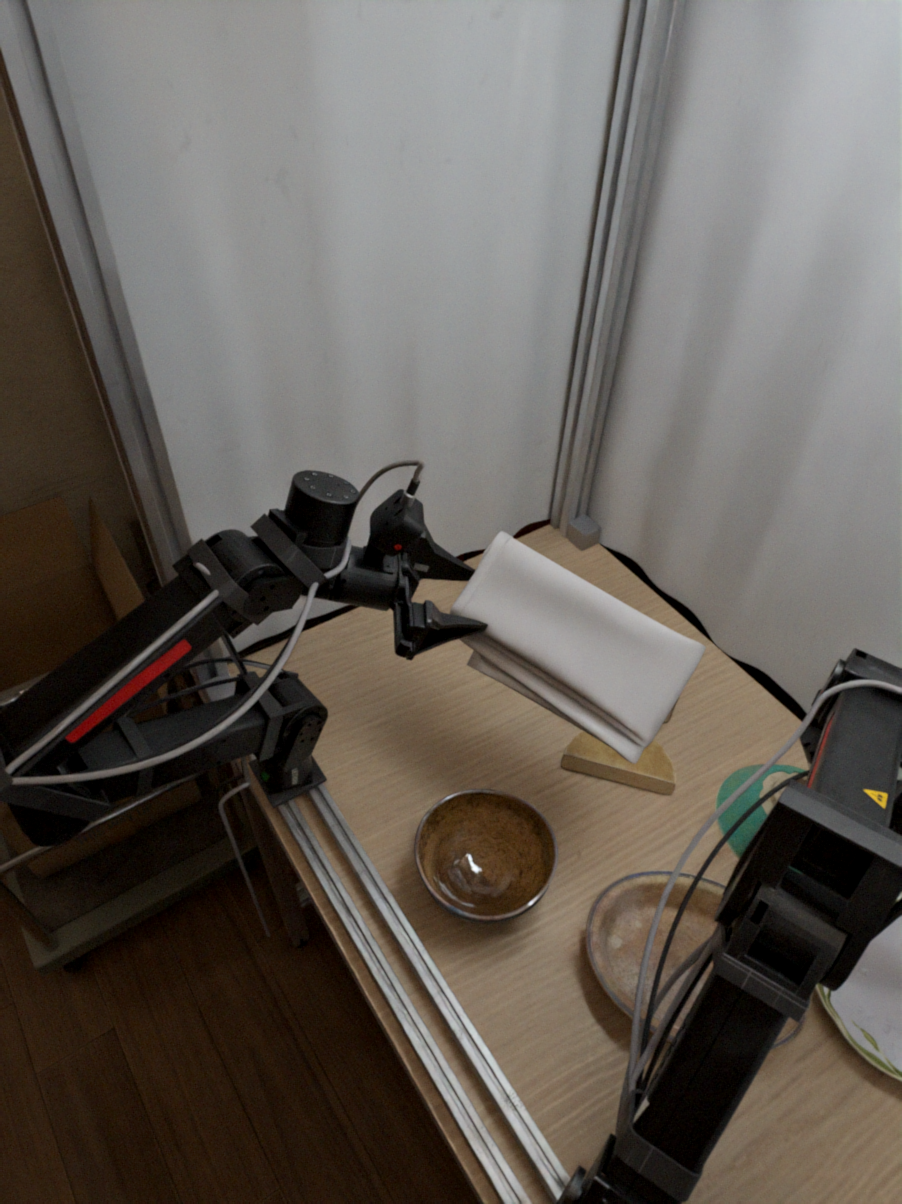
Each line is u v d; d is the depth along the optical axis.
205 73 0.635
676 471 1.069
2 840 1.652
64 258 0.608
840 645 0.948
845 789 0.525
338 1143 1.444
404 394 0.962
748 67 0.760
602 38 0.811
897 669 0.670
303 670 1.066
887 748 0.575
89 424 1.729
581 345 1.052
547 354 1.065
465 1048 0.731
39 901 1.561
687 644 0.737
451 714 1.023
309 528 0.690
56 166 0.573
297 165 0.716
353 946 0.814
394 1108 1.487
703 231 0.882
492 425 1.079
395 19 0.683
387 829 0.907
